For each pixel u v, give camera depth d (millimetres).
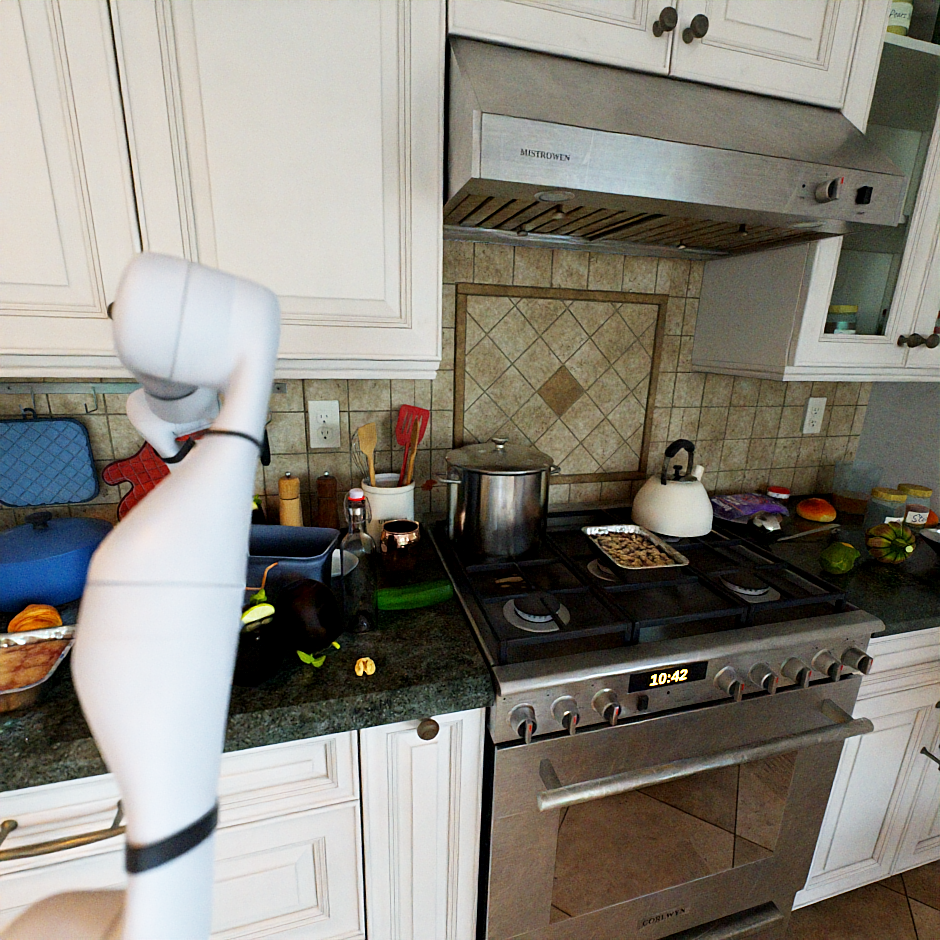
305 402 1181
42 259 713
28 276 713
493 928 873
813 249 1058
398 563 1053
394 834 807
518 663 776
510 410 1325
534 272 1245
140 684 285
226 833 717
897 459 1578
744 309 1239
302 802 743
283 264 795
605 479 1453
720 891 1028
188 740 295
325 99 752
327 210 792
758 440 1574
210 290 352
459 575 1083
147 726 282
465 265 1197
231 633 332
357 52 748
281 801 732
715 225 999
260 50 716
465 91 695
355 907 825
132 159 708
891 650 1036
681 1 848
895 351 1187
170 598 300
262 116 737
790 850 1058
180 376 367
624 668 781
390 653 803
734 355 1276
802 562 1181
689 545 1168
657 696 840
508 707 761
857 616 940
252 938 781
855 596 1030
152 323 334
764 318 1183
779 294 1140
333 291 825
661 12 820
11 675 681
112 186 715
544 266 1248
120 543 306
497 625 903
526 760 790
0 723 640
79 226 722
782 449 1610
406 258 843
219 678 319
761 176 800
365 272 830
